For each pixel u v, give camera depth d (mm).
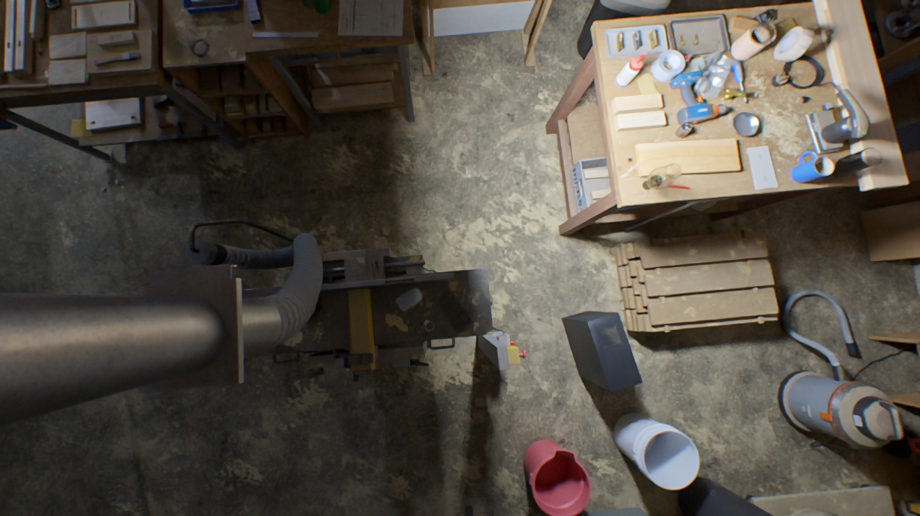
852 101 1384
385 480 2201
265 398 2259
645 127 1511
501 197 2399
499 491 2191
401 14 1624
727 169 1482
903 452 2086
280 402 2256
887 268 2334
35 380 247
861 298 2313
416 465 2210
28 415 261
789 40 1521
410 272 1505
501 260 2351
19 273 2355
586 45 2393
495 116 2464
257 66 1771
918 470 2194
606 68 1558
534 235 2369
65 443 2232
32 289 2343
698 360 2274
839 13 1535
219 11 1685
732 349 2280
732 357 2275
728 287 2045
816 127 1491
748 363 2270
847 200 2386
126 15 1668
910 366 2264
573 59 2509
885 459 2202
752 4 2550
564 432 2228
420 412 2244
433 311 1464
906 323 2294
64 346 266
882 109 1485
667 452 2091
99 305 313
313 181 2417
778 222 2372
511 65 2506
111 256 2365
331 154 2438
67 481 2208
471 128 2455
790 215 2377
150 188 2416
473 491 2190
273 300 657
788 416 2147
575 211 2180
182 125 2234
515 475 2200
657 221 2376
